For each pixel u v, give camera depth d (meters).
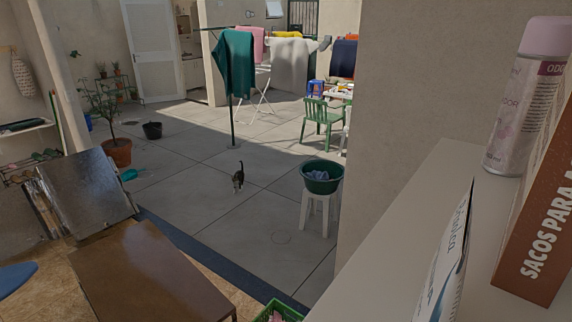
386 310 0.280
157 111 6.639
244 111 6.612
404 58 1.148
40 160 3.552
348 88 5.234
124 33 6.666
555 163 0.239
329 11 7.151
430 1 1.036
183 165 4.440
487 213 0.407
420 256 0.339
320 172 3.114
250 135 5.424
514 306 0.283
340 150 4.654
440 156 0.557
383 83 1.228
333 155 4.706
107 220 2.799
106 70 6.579
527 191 0.268
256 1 6.976
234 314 1.910
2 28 3.212
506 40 0.956
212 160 4.576
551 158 0.239
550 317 0.273
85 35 6.097
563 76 0.332
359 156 1.412
